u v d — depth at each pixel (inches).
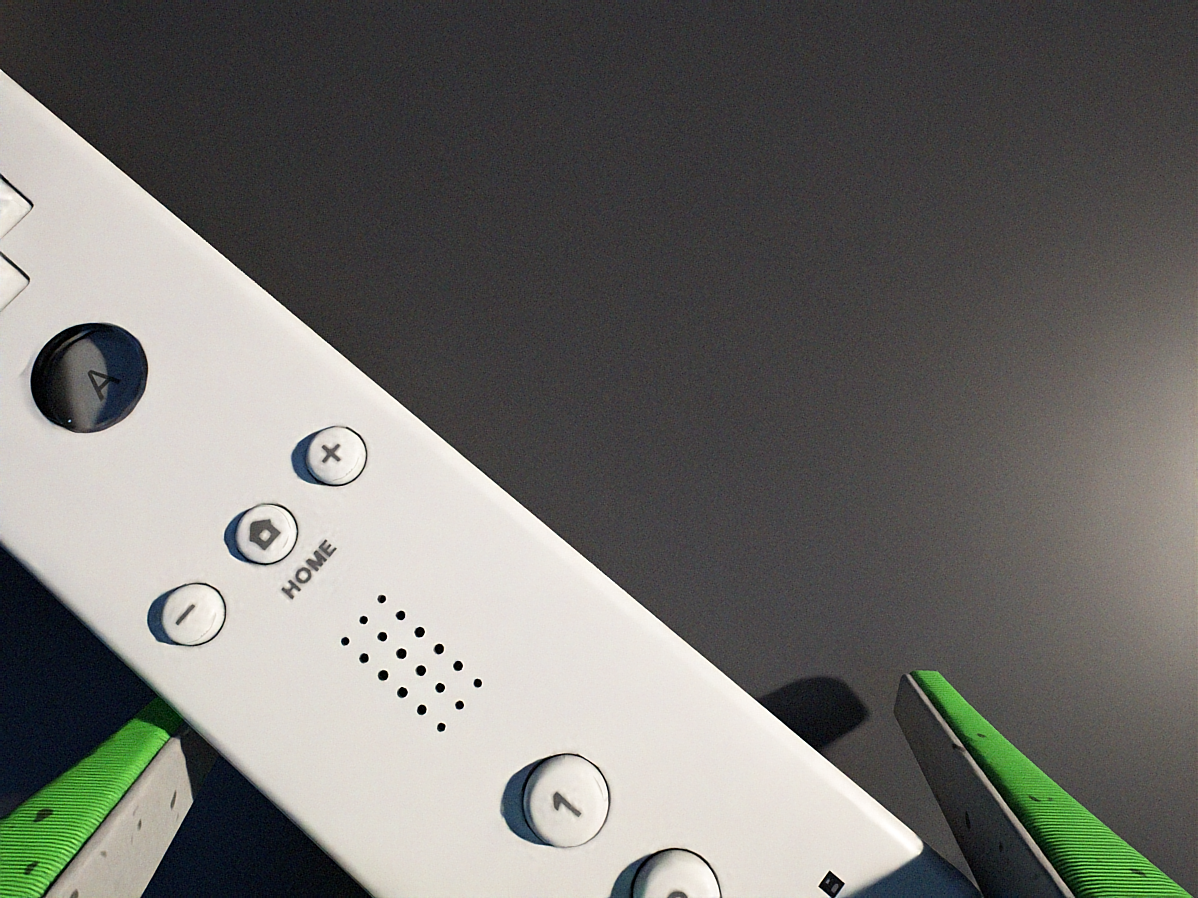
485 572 3.05
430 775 2.91
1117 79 4.71
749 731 2.94
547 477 4.25
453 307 4.44
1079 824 2.80
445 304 4.44
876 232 4.52
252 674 2.98
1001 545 4.18
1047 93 4.69
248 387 3.20
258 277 4.48
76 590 3.04
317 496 3.11
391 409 3.19
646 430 4.30
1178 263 4.48
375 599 3.03
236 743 2.94
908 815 3.93
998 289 4.45
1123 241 4.51
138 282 3.28
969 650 4.08
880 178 4.59
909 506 4.22
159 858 2.93
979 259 4.49
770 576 4.15
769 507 4.22
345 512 3.10
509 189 4.58
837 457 4.27
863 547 4.18
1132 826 3.92
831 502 4.23
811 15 4.79
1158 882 2.55
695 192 4.57
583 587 3.04
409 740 2.94
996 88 4.70
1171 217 4.54
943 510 4.22
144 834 2.81
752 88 4.70
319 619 3.02
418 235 4.52
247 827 3.92
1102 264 4.48
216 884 3.87
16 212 3.32
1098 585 4.14
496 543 3.07
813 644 4.09
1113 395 4.34
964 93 4.69
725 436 4.30
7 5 4.82
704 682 2.97
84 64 4.74
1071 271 4.47
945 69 4.72
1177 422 4.31
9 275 3.21
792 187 4.58
